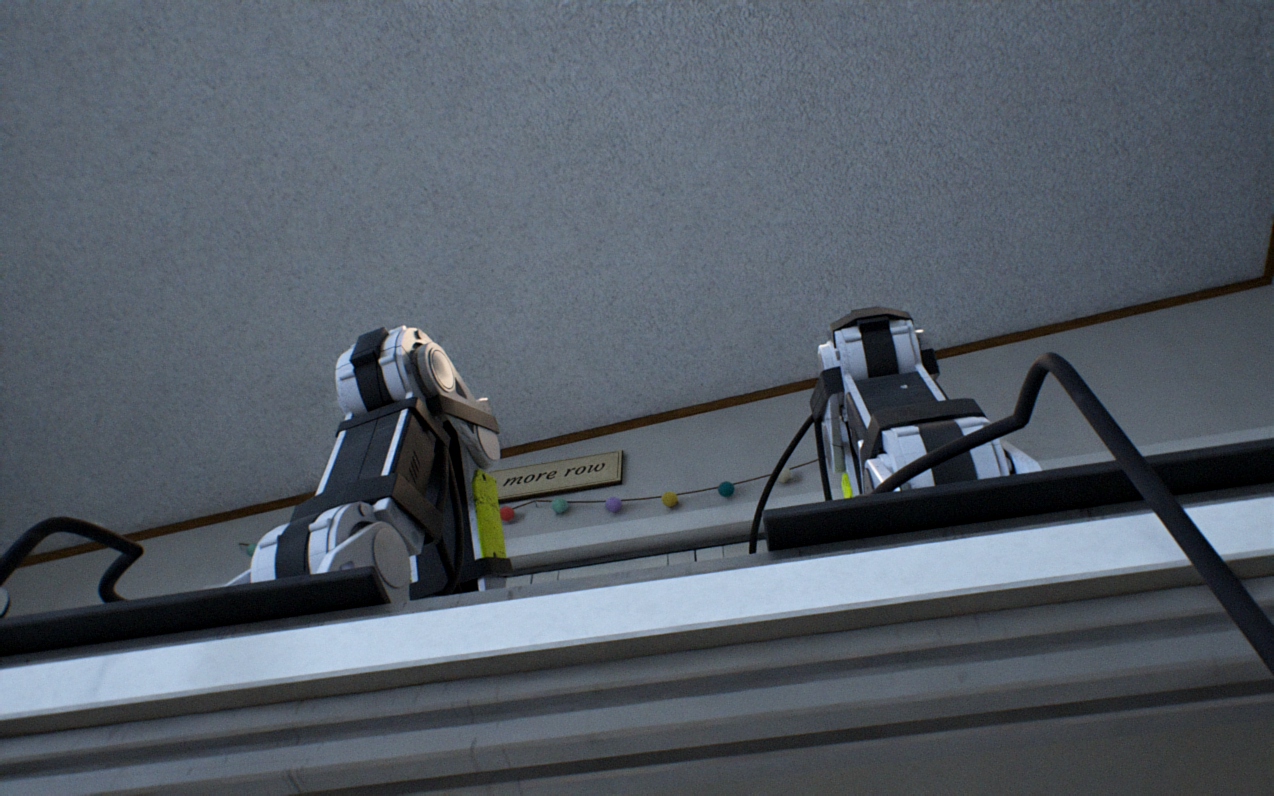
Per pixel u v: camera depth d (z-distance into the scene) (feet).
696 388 7.945
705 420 7.835
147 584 7.438
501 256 7.122
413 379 2.221
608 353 7.672
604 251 7.187
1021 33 6.646
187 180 6.554
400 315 7.277
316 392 7.563
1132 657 0.941
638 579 1.184
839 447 2.362
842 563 1.085
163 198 6.615
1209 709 0.959
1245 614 0.684
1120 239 7.624
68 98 6.192
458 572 1.997
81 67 6.097
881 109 6.825
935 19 6.531
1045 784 1.204
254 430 7.683
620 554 6.787
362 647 1.115
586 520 7.008
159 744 1.094
